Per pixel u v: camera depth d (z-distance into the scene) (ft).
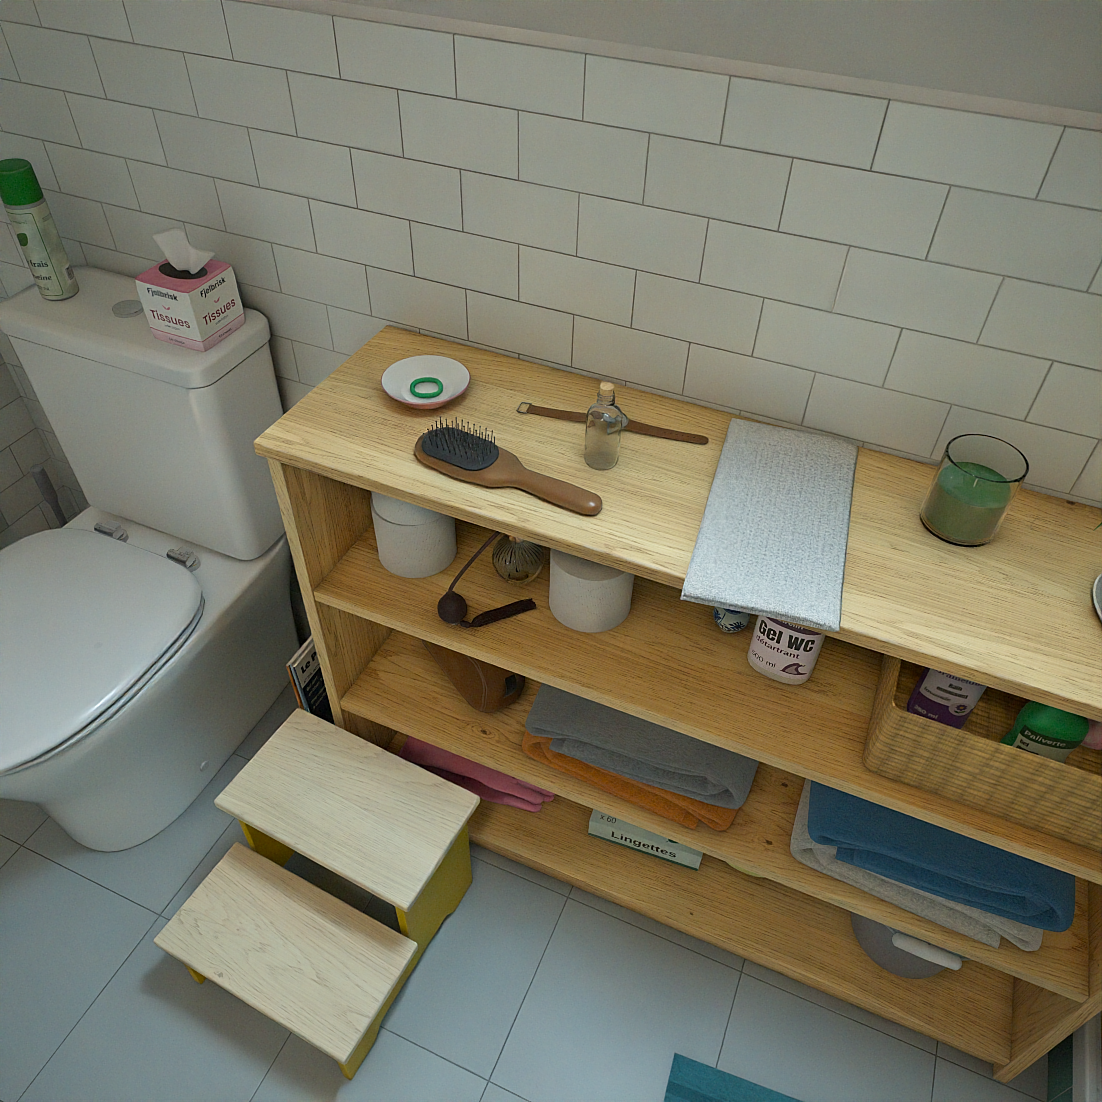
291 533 3.664
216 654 4.676
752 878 4.706
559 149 3.135
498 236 3.460
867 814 3.626
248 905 4.264
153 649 4.122
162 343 3.943
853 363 3.209
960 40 2.391
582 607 3.657
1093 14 2.181
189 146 3.783
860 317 3.089
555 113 3.058
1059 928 3.442
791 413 3.444
